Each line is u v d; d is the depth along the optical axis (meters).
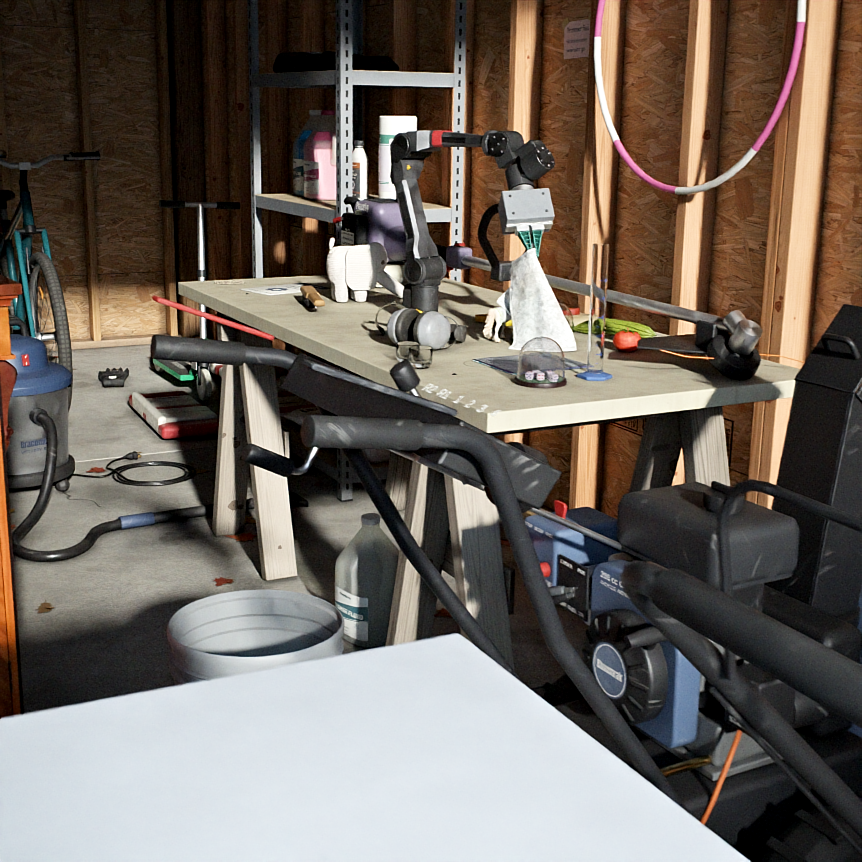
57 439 3.863
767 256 2.833
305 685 0.660
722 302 3.117
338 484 4.081
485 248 2.998
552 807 0.548
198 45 6.432
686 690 1.757
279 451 3.386
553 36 3.647
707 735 1.771
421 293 2.947
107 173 6.503
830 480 1.966
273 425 3.381
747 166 2.989
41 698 2.696
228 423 3.560
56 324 4.703
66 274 6.522
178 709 0.632
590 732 1.900
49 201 6.401
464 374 2.405
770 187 2.929
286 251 5.635
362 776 0.571
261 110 5.780
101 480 4.268
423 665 0.686
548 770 0.579
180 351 1.660
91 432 4.891
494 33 3.930
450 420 1.353
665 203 3.273
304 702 0.641
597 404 2.200
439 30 4.236
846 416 1.944
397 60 4.371
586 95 3.533
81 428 4.949
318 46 5.070
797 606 1.934
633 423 3.494
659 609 0.805
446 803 0.550
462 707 0.638
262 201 4.441
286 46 5.425
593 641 1.847
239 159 5.859
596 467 3.632
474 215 4.154
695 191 2.996
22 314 5.464
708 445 2.625
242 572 3.444
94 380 5.815
